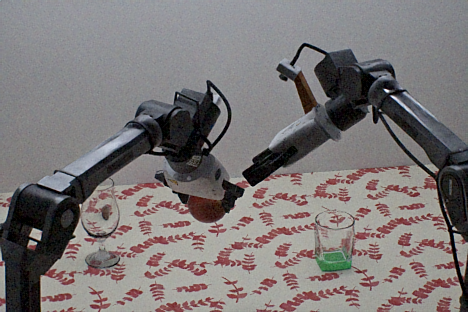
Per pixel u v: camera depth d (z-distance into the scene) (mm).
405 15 2488
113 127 2491
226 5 2413
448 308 2070
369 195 2506
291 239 2321
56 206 1504
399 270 2202
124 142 1643
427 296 2111
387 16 2482
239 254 2264
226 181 1881
